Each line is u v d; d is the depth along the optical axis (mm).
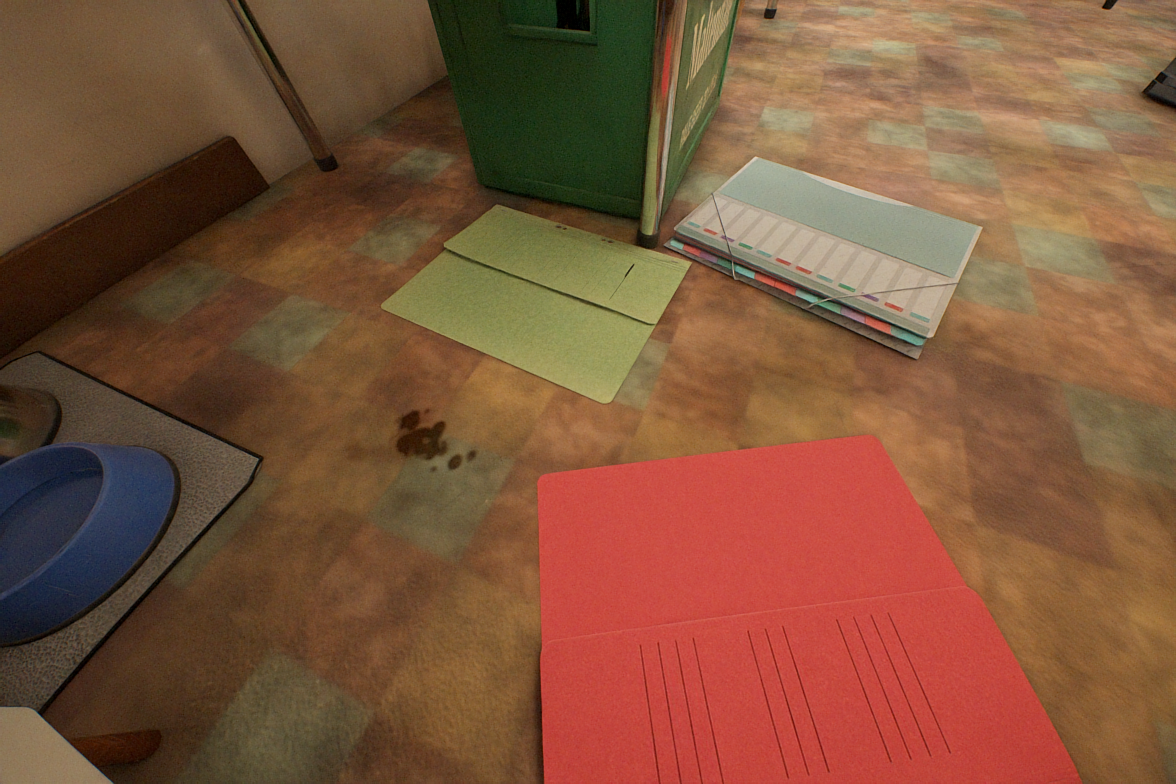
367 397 391
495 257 506
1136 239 506
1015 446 348
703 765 233
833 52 910
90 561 280
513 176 572
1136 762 232
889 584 288
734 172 622
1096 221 528
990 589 286
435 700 256
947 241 486
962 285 464
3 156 398
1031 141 654
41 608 267
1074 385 383
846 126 700
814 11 1093
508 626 278
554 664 257
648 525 314
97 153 458
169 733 249
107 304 476
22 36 384
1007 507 318
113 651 275
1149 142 648
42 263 437
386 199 598
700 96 566
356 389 397
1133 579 287
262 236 549
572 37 411
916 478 333
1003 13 1049
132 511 302
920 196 571
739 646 264
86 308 473
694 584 290
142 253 510
